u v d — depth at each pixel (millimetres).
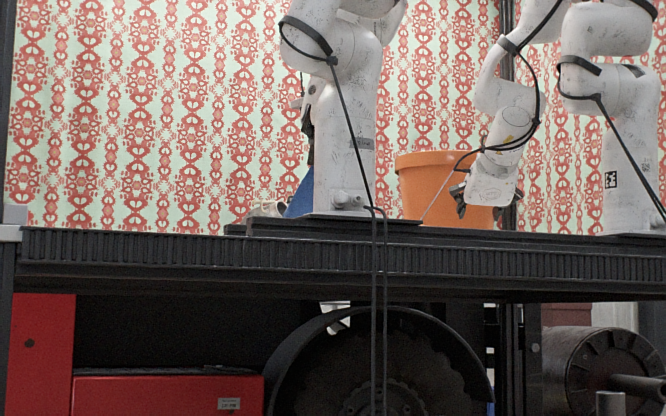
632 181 1583
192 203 2394
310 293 2428
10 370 2320
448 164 2109
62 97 2299
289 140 2517
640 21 1620
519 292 2585
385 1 1395
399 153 2641
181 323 2668
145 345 2628
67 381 2358
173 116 2402
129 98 2366
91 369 2432
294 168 2514
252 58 2511
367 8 1390
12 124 2239
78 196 2282
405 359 2639
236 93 2474
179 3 2454
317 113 1412
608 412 3002
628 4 1624
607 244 1505
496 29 2835
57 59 2304
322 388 2551
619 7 1623
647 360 3587
